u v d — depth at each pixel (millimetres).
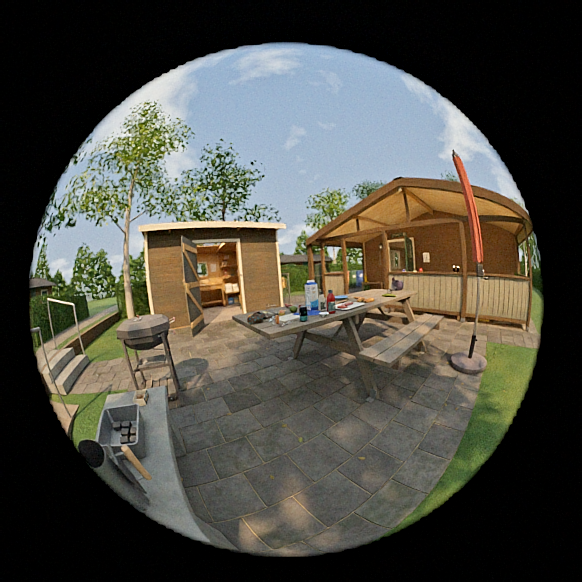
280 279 5757
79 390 1267
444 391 1267
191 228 4281
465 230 3902
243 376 2071
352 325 1621
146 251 3738
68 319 3580
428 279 3430
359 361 1569
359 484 686
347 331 1654
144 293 6620
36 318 1419
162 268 4004
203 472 807
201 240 4439
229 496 655
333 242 6296
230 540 312
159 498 283
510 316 1865
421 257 5376
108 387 1556
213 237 4609
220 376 2075
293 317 1515
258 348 2901
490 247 3285
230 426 1270
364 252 7276
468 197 1233
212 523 429
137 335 1230
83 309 4886
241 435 1177
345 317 1513
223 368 2277
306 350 2698
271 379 1984
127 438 505
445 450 680
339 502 592
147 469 404
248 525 461
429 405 1171
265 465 908
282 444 1086
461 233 2601
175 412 1380
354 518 455
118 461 245
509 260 2747
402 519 307
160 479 379
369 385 1492
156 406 824
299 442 1095
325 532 394
